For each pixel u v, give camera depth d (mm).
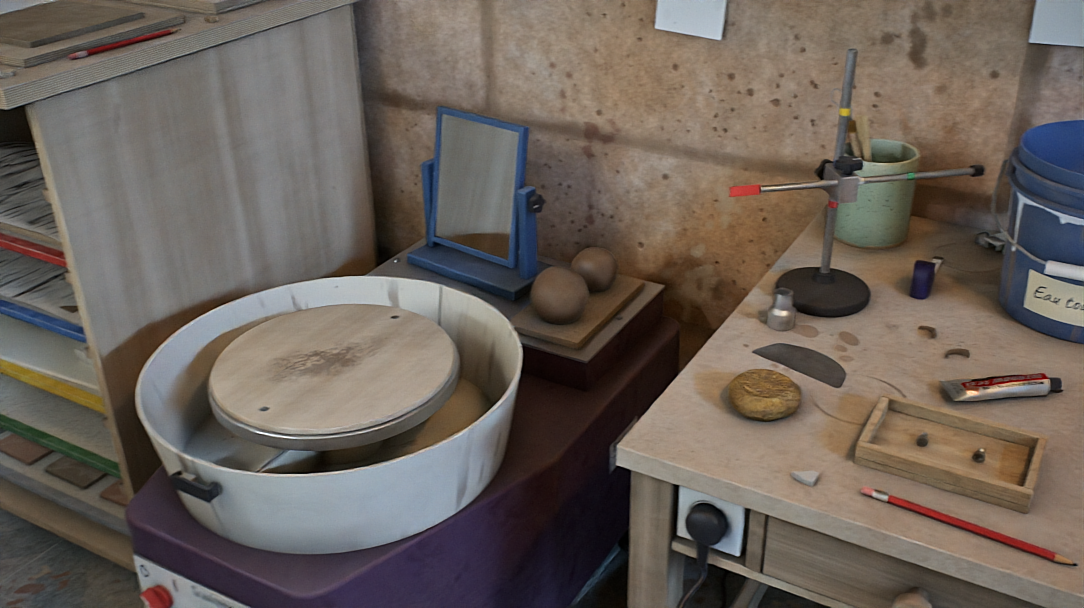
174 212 1563
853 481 966
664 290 1765
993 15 1335
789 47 1483
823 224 1466
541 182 1799
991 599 896
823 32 1451
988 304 1255
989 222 1445
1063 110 1339
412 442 1382
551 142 1756
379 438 1218
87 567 1822
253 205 1701
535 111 1745
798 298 1245
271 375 1298
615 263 1600
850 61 1139
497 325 1431
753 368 1139
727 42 1525
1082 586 846
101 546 1756
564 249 1834
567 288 1494
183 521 1259
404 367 1308
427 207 1721
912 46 1399
